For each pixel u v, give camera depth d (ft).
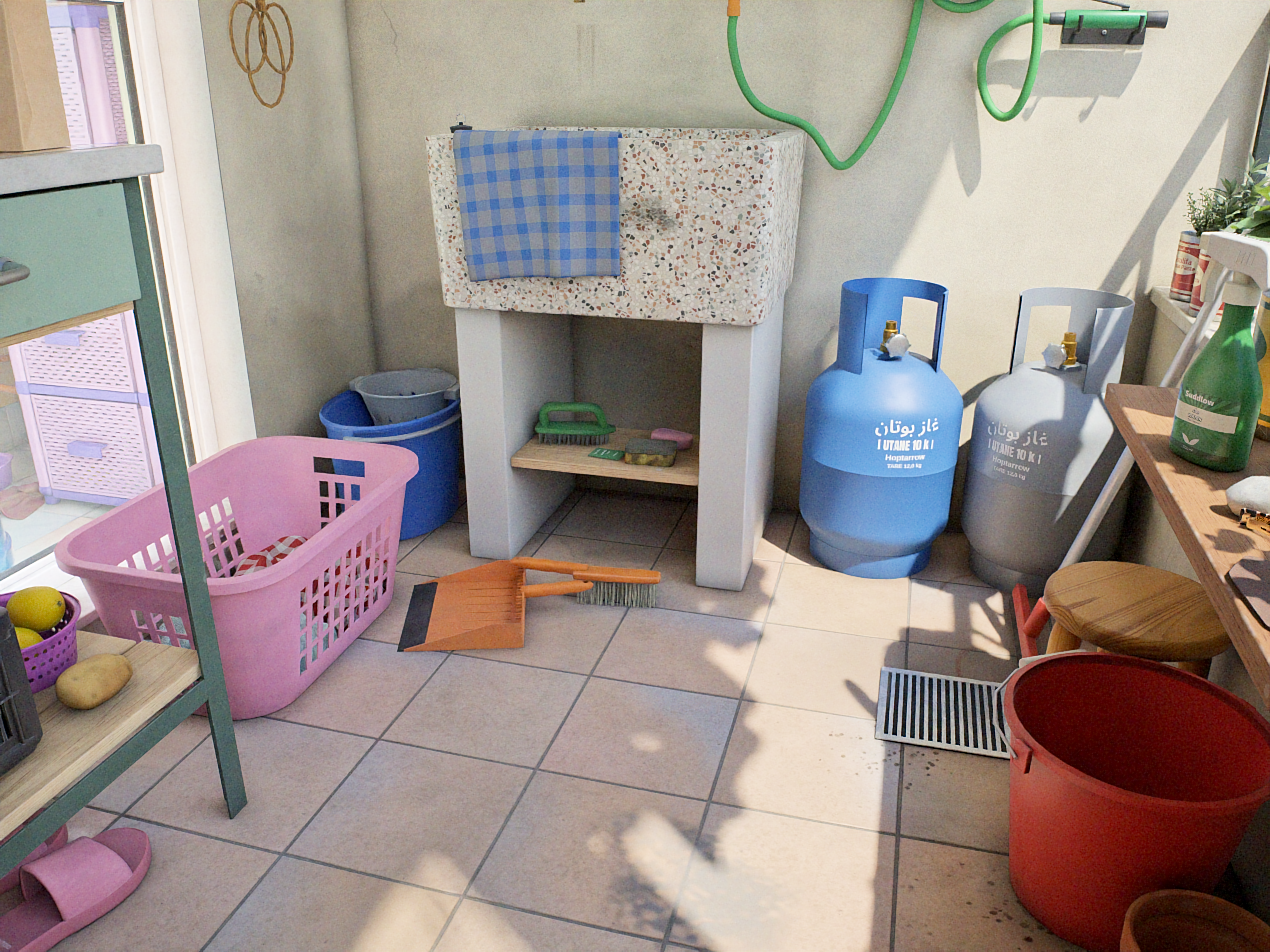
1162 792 3.979
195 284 6.247
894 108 6.246
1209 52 5.665
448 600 6.095
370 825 4.261
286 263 6.647
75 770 3.415
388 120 7.192
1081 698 4.044
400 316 7.737
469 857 4.087
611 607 6.046
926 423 5.920
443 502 7.103
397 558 6.664
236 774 4.284
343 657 5.515
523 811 4.348
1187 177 5.927
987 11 5.909
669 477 6.143
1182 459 3.303
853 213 6.543
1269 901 3.587
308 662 5.160
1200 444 3.212
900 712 5.007
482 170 5.526
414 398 6.904
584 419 7.619
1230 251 3.075
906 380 5.969
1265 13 5.519
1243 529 2.780
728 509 6.039
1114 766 4.084
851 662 5.467
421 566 6.554
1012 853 3.846
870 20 6.102
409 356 7.841
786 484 7.356
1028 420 5.746
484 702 5.120
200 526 5.769
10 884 3.869
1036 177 6.161
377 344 7.882
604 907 3.836
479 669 5.408
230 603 4.563
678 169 5.273
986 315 6.541
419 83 7.030
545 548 6.808
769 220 5.297
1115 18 5.594
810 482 6.394
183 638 4.721
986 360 6.644
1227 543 2.695
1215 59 5.669
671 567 6.543
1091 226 6.173
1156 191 6.002
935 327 6.245
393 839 4.182
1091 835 3.377
